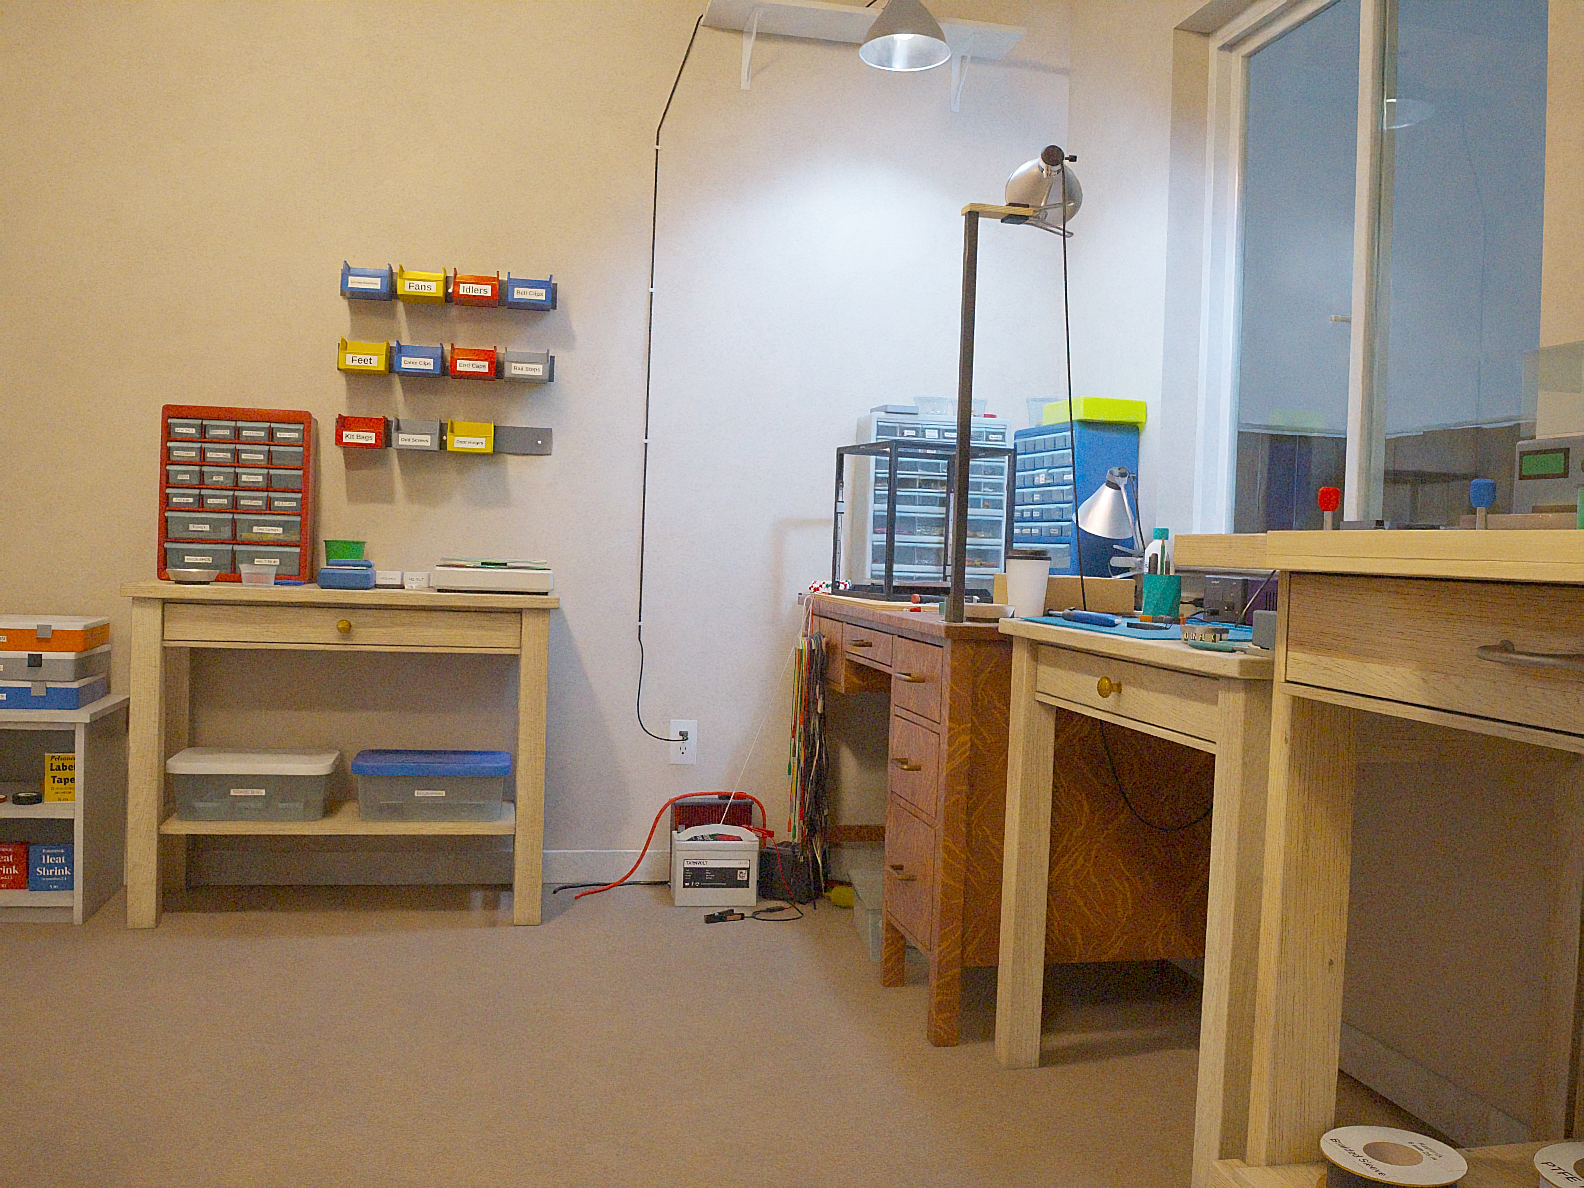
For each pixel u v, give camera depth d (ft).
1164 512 10.375
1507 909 6.582
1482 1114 6.624
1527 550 3.054
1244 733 5.366
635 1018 8.295
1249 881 5.392
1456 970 6.922
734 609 11.744
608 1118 6.823
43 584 10.618
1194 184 10.341
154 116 10.669
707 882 10.932
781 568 11.815
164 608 9.666
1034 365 12.221
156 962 8.915
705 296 11.606
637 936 10.036
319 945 9.471
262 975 8.769
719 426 11.666
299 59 10.877
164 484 10.231
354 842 11.167
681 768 11.695
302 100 10.893
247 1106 6.748
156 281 10.716
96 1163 6.035
